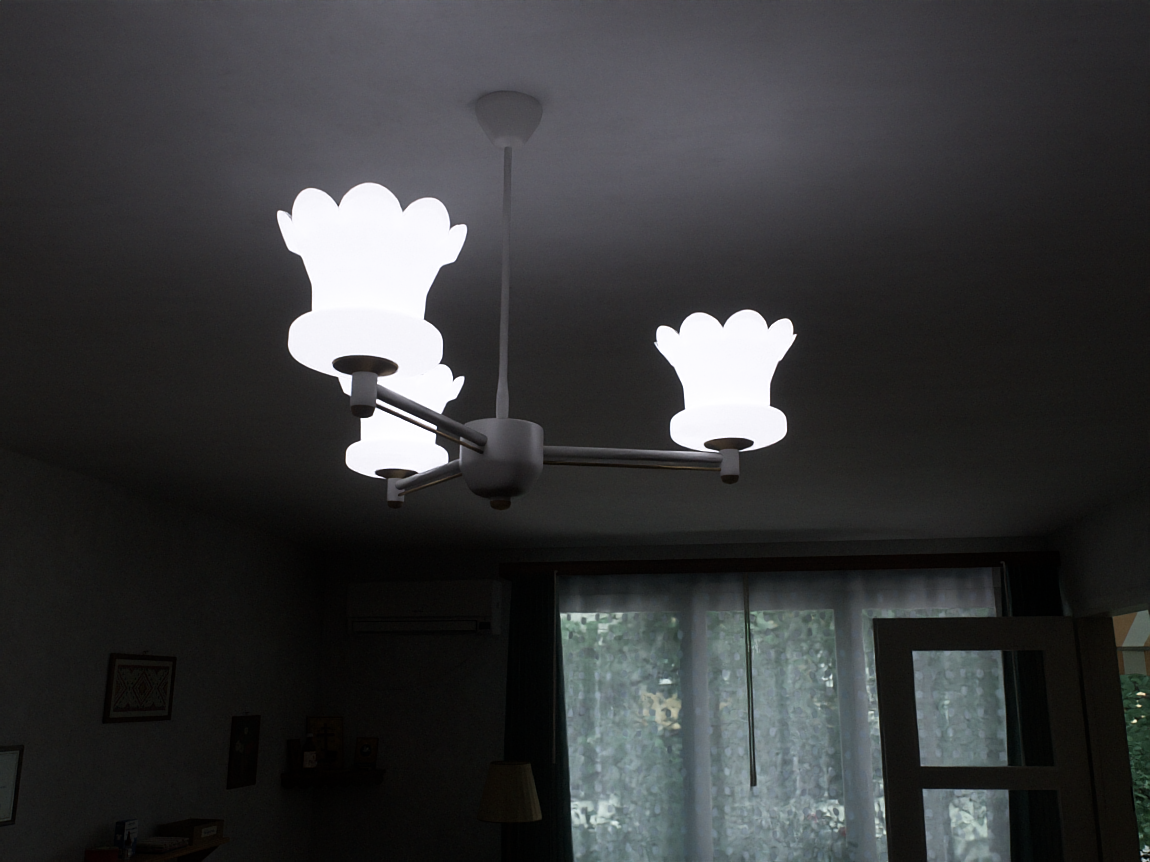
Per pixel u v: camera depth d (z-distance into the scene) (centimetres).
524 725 493.1
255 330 209.3
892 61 118.5
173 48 116.2
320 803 521.9
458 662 527.6
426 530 477.5
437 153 139.6
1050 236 164.5
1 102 126.8
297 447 312.1
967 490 378.2
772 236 165.2
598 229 162.9
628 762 486.9
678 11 109.9
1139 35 113.1
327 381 244.4
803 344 217.2
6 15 110.1
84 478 353.7
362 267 89.9
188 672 413.7
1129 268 176.8
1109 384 245.1
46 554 332.5
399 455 133.8
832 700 473.0
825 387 248.4
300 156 140.4
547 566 504.5
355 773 503.1
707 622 491.2
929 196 151.3
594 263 176.0
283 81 122.8
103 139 135.7
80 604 348.5
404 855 507.7
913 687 448.4
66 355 225.2
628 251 171.1
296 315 200.8
